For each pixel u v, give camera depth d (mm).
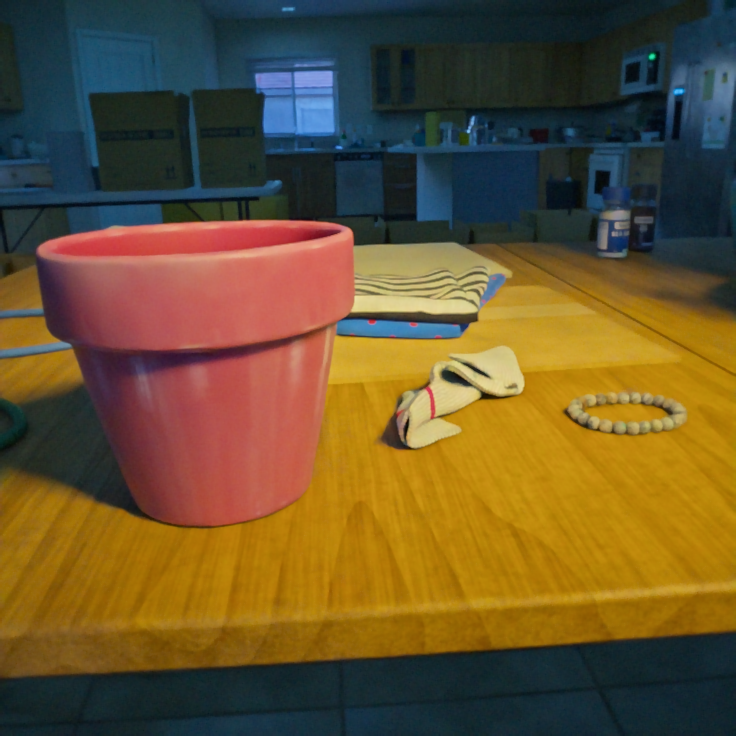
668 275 875
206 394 277
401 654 261
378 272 903
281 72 8583
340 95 8764
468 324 625
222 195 3461
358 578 273
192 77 7473
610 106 8500
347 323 599
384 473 361
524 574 273
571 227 3149
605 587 263
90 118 6699
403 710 1169
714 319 655
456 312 580
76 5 6407
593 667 1252
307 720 1153
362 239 3032
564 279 864
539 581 268
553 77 8551
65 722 1158
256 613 254
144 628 251
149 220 7406
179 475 297
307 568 280
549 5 8068
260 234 378
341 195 8541
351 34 8555
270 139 8871
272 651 257
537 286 801
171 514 310
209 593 266
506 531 304
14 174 5678
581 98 8585
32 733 1134
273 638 255
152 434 288
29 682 1247
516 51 8433
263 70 8563
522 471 359
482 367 468
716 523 304
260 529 310
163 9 7070
